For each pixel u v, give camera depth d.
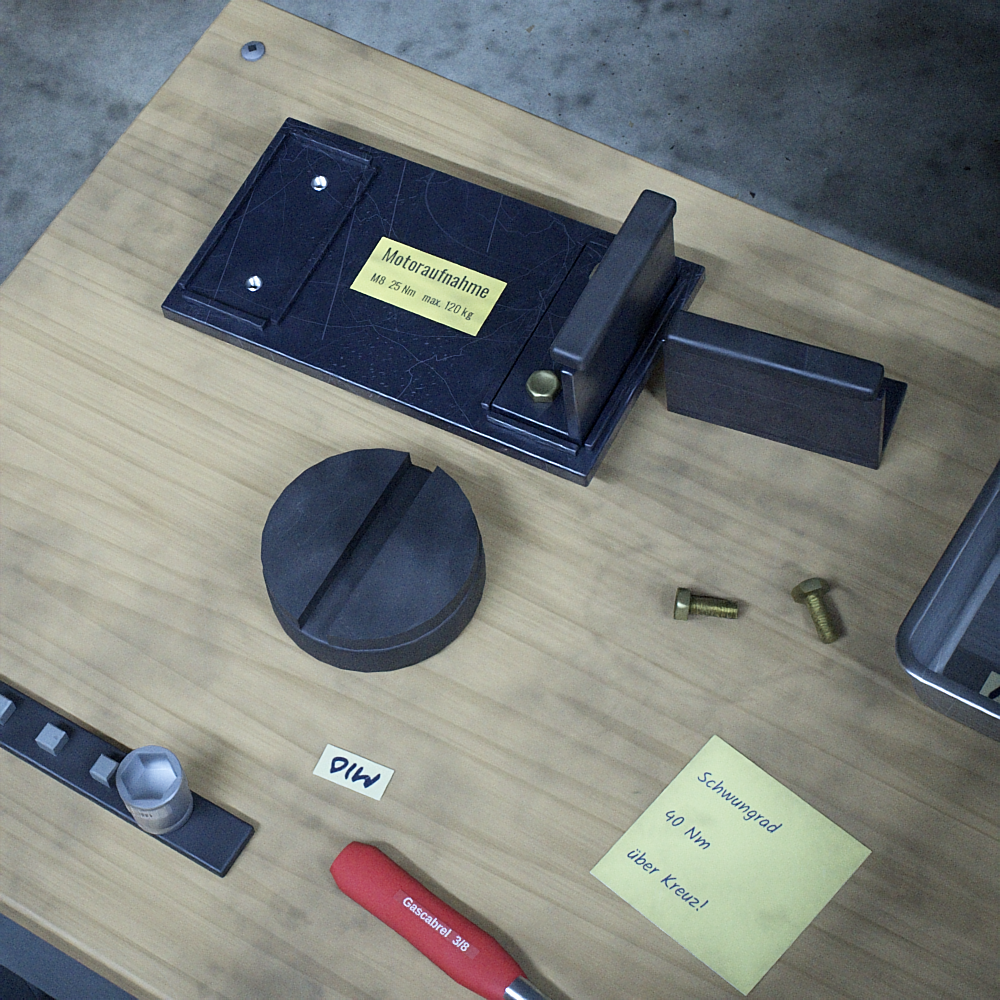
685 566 1.108
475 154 1.241
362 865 1.046
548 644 1.099
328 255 1.192
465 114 1.255
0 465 1.192
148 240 1.246
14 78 2.425
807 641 1.081
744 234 1.192
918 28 2.283
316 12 2.406
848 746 1.053
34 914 1.074
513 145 1.240
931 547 1.094
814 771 1.050
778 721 1.064
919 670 1.023
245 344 1.178
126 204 1.260
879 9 2.301
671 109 2.281
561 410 1.121
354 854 1.050
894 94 2.250
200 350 1.208
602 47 2.330
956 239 2.162
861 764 1.048
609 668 1.089
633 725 1.074
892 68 2.265
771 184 2.222
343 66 1.283
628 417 1.151
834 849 1.031
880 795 1.040
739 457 1.131
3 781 1.108
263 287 1.189
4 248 2.322
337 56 1.287
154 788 1.072
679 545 1.114
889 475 1.115
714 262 1.186
